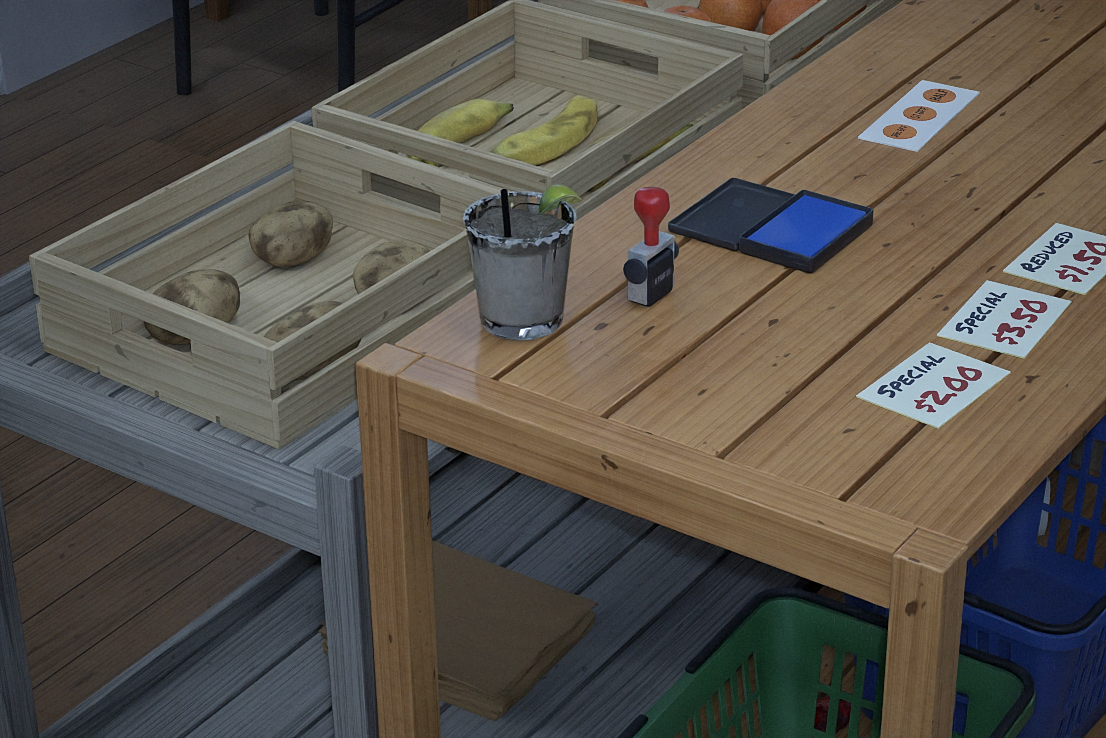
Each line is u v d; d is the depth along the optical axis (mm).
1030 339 1937
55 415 2190
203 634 2739
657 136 2492
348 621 2070
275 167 2451
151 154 4266
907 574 1686
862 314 1979
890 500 1743
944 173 2202
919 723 1740
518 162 2372
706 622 2775
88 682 2972
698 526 1785
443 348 1940
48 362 2248
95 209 4083
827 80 2384
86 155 4266
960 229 2106
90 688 2961
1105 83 2368
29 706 2484
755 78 2657
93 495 3330
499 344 1944
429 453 2104
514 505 2988
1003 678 2316
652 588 2834
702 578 2865
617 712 2637
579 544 2914
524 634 2697
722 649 2353
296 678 2696
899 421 1836
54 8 4535
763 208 2139
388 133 2444
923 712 1733
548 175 2346
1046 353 1921
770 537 1749
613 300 2005
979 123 2307
